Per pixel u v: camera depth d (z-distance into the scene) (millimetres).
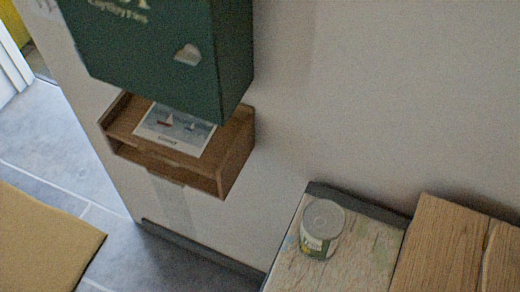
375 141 805
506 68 580
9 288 1715
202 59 635
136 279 1741
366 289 838
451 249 732
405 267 716
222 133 900
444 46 594
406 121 733
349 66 694
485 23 545
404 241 867
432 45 601
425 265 718
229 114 757
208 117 748
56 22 954
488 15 536
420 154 780
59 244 1805
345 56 681
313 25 662
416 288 698
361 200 979
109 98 1118
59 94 2245
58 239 1816
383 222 911
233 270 1754
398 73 663
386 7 587
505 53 564
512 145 675
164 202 1534
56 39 1009
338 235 786
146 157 965
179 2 566
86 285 1729
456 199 834
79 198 1932
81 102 1206
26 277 1736
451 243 737
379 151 822
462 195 817
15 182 1976
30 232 1836
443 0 546
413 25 590
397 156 811
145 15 614
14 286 1719
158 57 677
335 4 617
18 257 1781
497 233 675
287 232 901
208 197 1334
